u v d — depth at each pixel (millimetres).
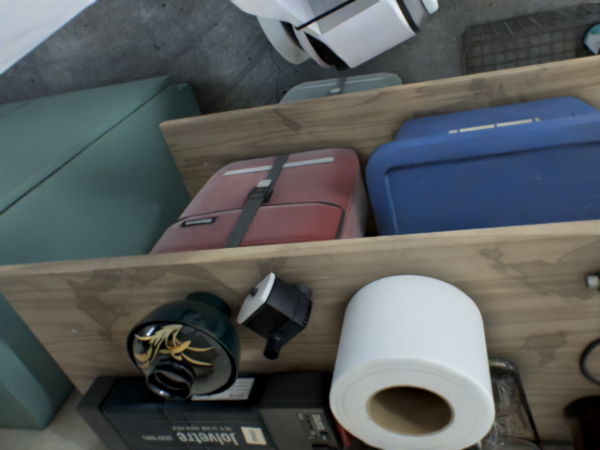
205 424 599
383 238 484
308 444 592
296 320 482
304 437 584
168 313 475
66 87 1430
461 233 465
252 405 570
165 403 603
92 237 935
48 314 612
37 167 847
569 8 1106
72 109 1164
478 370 416
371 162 713
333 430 575
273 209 757
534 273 461
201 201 869
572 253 441
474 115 818
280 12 505
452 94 842
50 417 804
